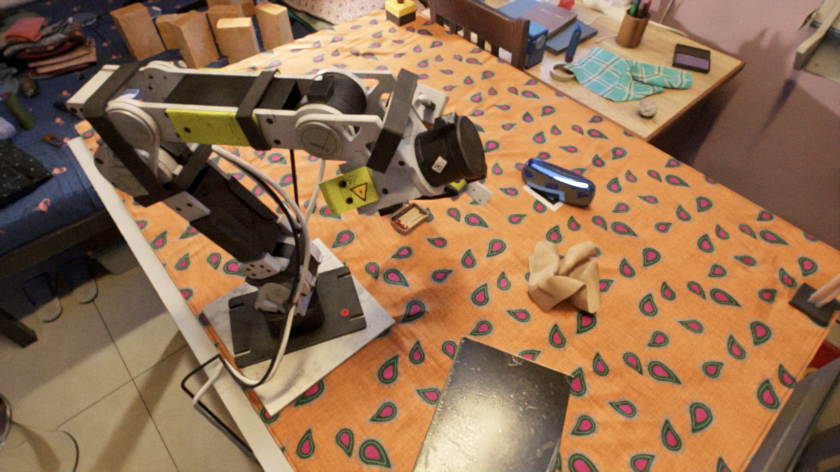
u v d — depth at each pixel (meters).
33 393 1.453
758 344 0.766
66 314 1.629
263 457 0.645
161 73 0.457
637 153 1.064
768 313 0.803
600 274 0.848
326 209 0.935
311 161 1.024
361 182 0.457
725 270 0.859
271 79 0.438
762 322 0.792
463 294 0.815
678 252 0.884
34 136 1.536
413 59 1.298
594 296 0.788
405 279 0.833
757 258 0.879
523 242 0.892
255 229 0.588
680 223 0.931
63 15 2.055
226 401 0.692
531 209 0.947
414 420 0.677
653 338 0.769
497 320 0.784
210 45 1.806
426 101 0.479
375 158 0.417
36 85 1.659
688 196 0.979
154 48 1.851
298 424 0.671
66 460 1.285
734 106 1.687
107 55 1.856
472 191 0.581
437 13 1.490
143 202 0.528
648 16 1.504
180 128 0.426
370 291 0.815
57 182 1.403
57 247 1.418
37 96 1.675
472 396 0.697
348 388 0.705
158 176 0.491
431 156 0.432
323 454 0.646
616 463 0.646
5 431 1.082
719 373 0.732
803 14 1.406
